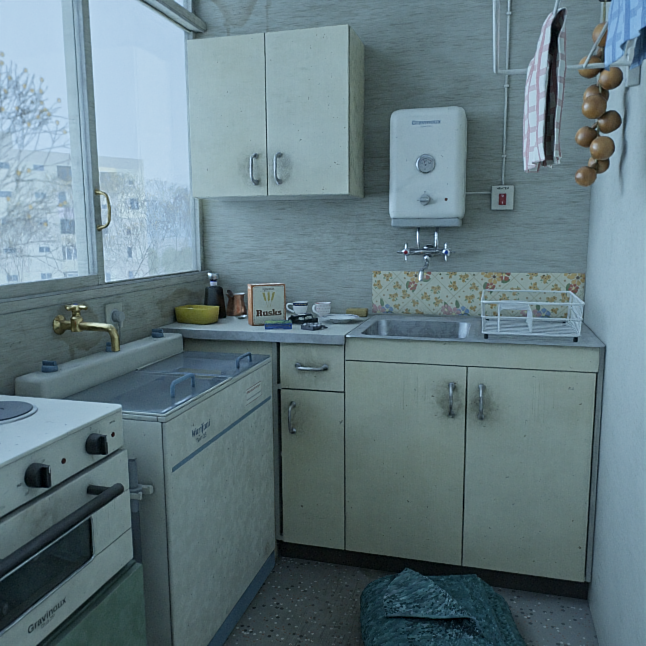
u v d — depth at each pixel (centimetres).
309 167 221.9
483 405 194.4
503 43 223.8
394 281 246.4
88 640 114.4
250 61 222.3
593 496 190.8
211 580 166.8
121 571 127.9
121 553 125.3
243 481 186.5
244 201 259.1
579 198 224.2
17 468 97.9
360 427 206.5
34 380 149.2
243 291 265.0
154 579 147.5
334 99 216.1
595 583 187.6
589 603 197.0
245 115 225.6
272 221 257.0
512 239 232.4
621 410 158.8
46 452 104.2
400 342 198.7
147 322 215.5
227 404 173.3
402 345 198.7
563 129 222.4
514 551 198.3
